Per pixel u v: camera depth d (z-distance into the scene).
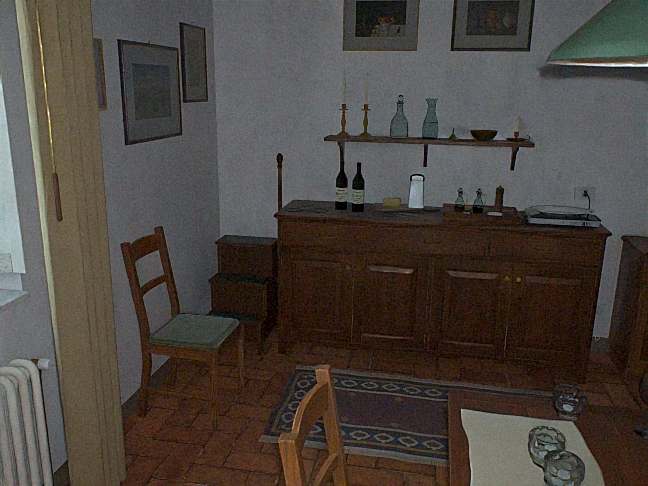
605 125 3.515
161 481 2.559
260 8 3.722
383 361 3.706
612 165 3.564
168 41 3.198
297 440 1.286
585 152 3.575
